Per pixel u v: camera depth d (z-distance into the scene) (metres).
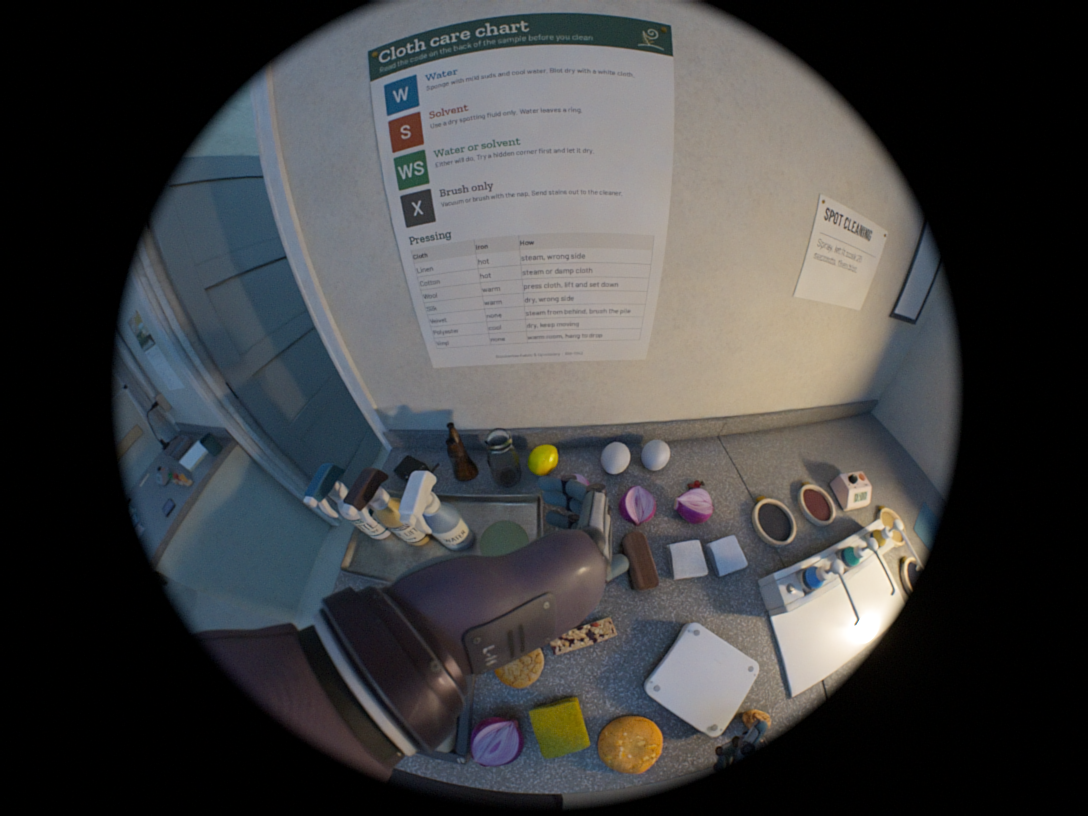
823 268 0.305
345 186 0.263
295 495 0.988
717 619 0.271
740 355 0.450
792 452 0.503
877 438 0.456
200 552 0.416
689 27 0.111
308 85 0.143
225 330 0.610
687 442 0.583
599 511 0.141
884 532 0.205
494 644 0.066
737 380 0.493
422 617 0.061
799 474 0.448
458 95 0.200
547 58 0.170
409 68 0.164
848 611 0.180
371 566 0.373
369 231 0.314
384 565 0.378
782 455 0.503
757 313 0.388
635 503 0.429
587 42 0.151
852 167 0.169
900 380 0.423
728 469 0.503
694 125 0.212
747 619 0.255
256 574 0.640
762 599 0.272
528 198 0.297
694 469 0.518
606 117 0.221
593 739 0.161
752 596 0.282
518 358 0.466
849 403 0.532
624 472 0.536
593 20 0.127
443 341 0.443
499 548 0.368
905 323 0.327
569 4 0.112
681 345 0.443
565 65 0.176
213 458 0.598
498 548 0.368
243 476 0.722
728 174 0.248
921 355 0.328
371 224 0.308
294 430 0.982
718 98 0.177
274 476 0.875
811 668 0.142
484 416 0.567
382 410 0.563
